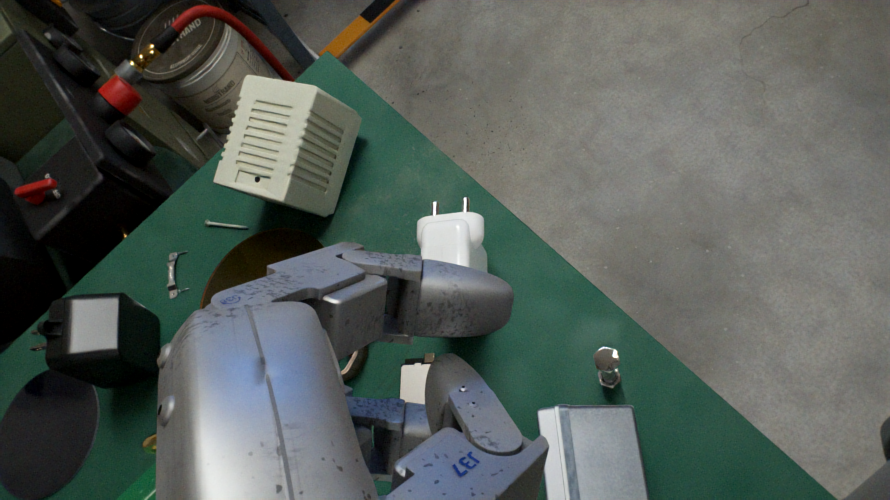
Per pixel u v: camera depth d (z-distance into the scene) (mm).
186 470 97
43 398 499
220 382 109
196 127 1821
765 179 1227
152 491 431
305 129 416
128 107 704
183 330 125
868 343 1065
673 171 1295
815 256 1144
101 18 1620
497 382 384
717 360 1132
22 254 623
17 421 499
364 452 189
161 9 1612
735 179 1246
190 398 106
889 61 1235
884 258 1106
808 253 1150
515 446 146
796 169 1215
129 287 514
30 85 872
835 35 1291
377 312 170
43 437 484
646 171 1314
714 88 1335
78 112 634
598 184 1339
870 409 1029
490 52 1571
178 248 512
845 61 1264
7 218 655
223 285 482
